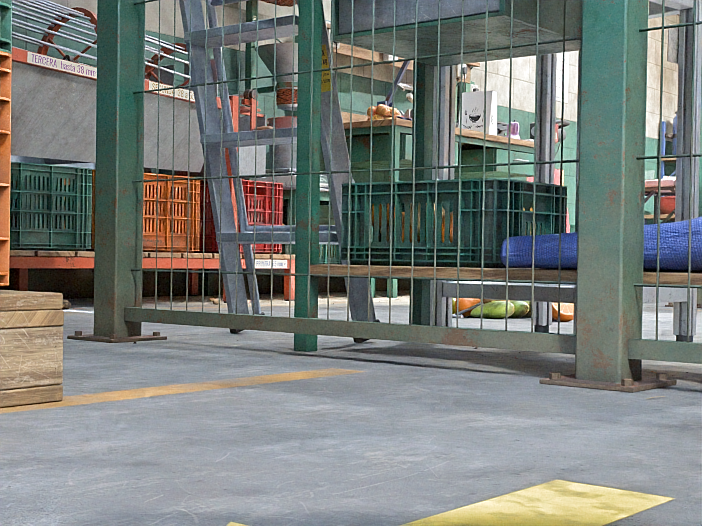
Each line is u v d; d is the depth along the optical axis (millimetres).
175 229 4545
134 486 960
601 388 1724
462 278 1985
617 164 1751
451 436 1252
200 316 2382
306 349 2320
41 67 3879
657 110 9280
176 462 1072
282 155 5255
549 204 2272
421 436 1249
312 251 2329
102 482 975
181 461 1078
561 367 2070
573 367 2073
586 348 1784
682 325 2711
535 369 2024
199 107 2689
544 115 3015
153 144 4415
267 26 2465
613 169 1756
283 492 944
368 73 6325
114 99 2524
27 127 3970
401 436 1246
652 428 1338
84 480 983
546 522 847
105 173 2544
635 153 1774
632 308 1776
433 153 2763
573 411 1475
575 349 1799
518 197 2175
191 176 4934
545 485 985
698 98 2715
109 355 2171
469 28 2194
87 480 983
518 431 1296
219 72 2714
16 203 4358
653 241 1845
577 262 1795
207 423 1320
